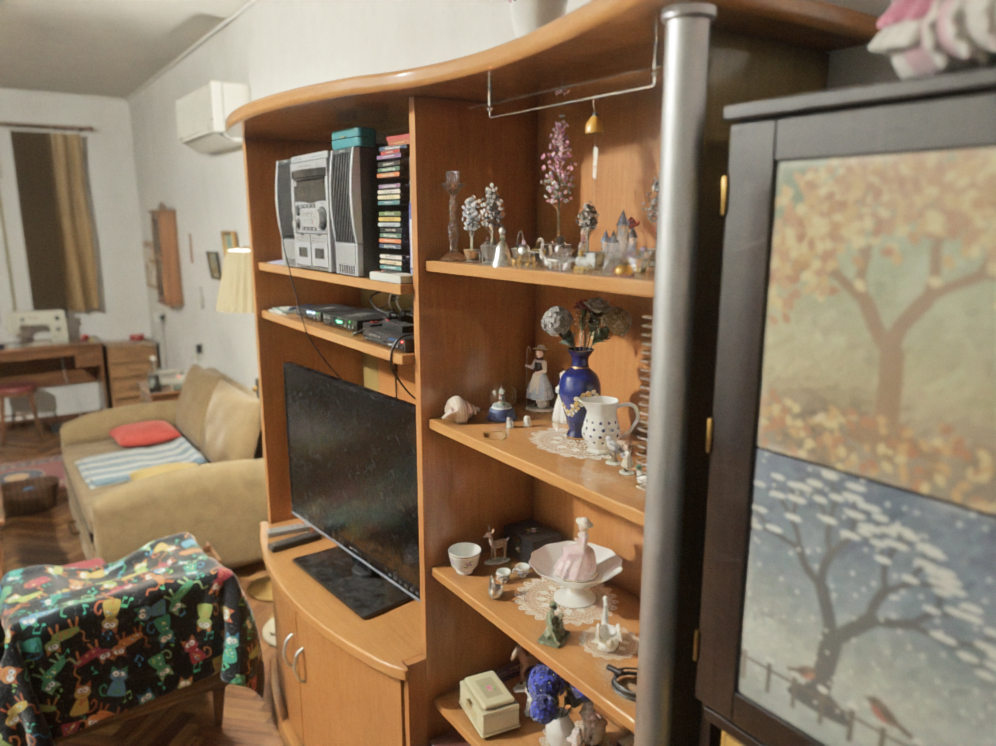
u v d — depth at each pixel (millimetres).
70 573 2832
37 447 5897
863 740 922
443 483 1887
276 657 2943
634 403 1694
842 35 1117
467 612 2004
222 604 2508
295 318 2445
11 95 6009
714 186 1132
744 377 997
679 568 1131
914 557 842
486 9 2038
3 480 5136
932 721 847
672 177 999
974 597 794
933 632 834
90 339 6301
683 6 946
